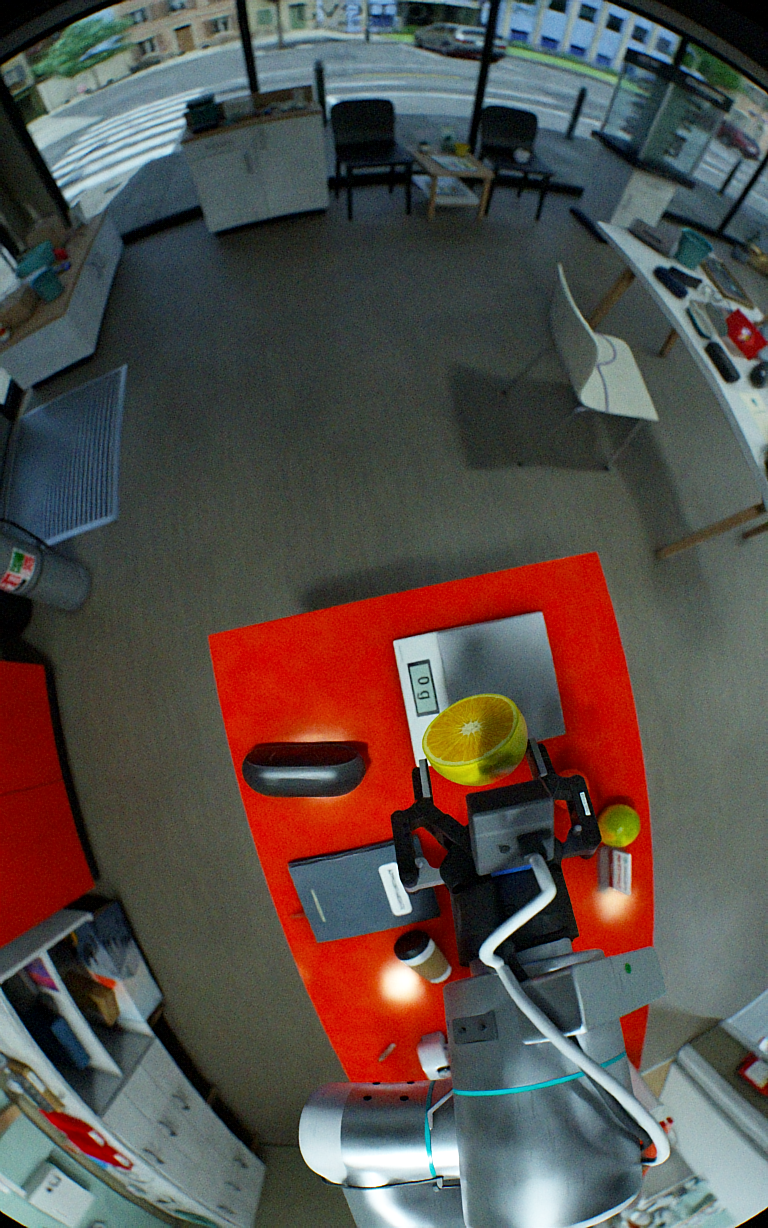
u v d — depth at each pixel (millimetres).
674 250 1017
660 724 1552
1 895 794
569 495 1689
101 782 1485
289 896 622
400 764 659
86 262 1475
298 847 636
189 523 1648
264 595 1609
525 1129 84
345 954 605
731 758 1527
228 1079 1234
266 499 1665
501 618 695
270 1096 1220
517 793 201
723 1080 742
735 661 1595
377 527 1652
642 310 1909
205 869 1446
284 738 662
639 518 1683
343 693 674
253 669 677
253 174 1496
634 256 1064
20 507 1656
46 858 1091
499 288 1879
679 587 1640
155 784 1493
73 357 1682
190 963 1368
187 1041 1276
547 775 289
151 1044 992
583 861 634
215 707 1544
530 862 174
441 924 617
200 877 1440
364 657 683
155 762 1507
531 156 1620
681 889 1433
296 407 1731
